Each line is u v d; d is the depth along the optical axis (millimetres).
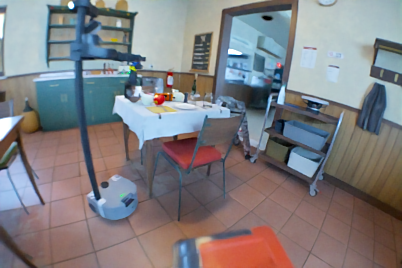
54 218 863
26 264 377
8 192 867
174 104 1290
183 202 1312
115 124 2847
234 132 1065
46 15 1705
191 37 3428
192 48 3464
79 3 522
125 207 1017
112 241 854
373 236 838
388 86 1012
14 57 1603
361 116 1281
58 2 1736
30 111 2061
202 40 3151
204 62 3220
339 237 931
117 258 754
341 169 1575
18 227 654
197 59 3373
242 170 1891
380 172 1172
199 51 3281
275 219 1185
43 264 533
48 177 1232
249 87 5623
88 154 846
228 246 488
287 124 1683
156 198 1314
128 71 2846
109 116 2795
